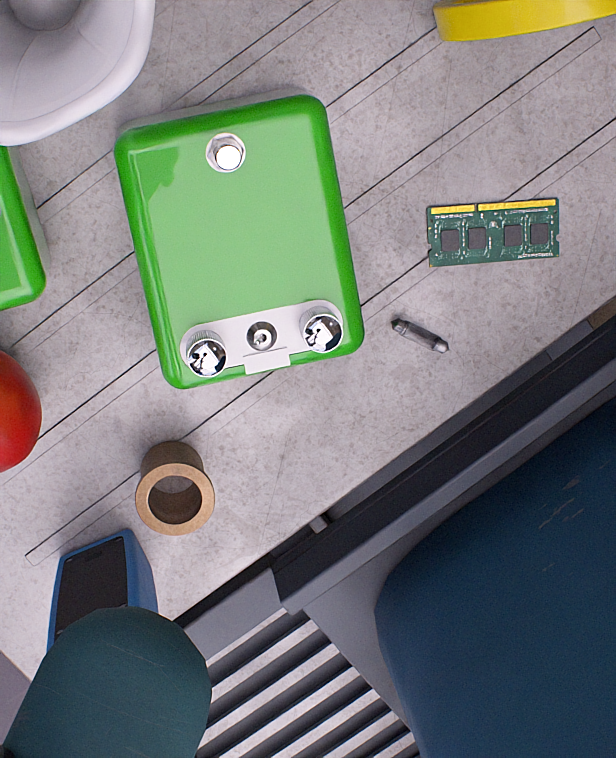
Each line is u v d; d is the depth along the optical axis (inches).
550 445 28.04
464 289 24.35
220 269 21.44
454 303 24.41
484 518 27.34
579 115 23.57
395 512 27.09
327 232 21.49
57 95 14.61
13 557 24.80
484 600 24.83
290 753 41.20
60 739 7.41
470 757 21.58
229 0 22.02
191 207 21.03
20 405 21.86
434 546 27.81
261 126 20.77
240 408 24.41
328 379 24.54
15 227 20.83
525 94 23.24
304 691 41.08
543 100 23.38
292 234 21.42
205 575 25.50
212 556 25.39
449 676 23.83
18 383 22.02
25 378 22.39
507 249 24.09
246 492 25.05
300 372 24.42
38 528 24.68
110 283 23.28
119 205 22.91
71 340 23.58
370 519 27.55
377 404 24.85
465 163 23.57
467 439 27.70
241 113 20.79
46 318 23.38
